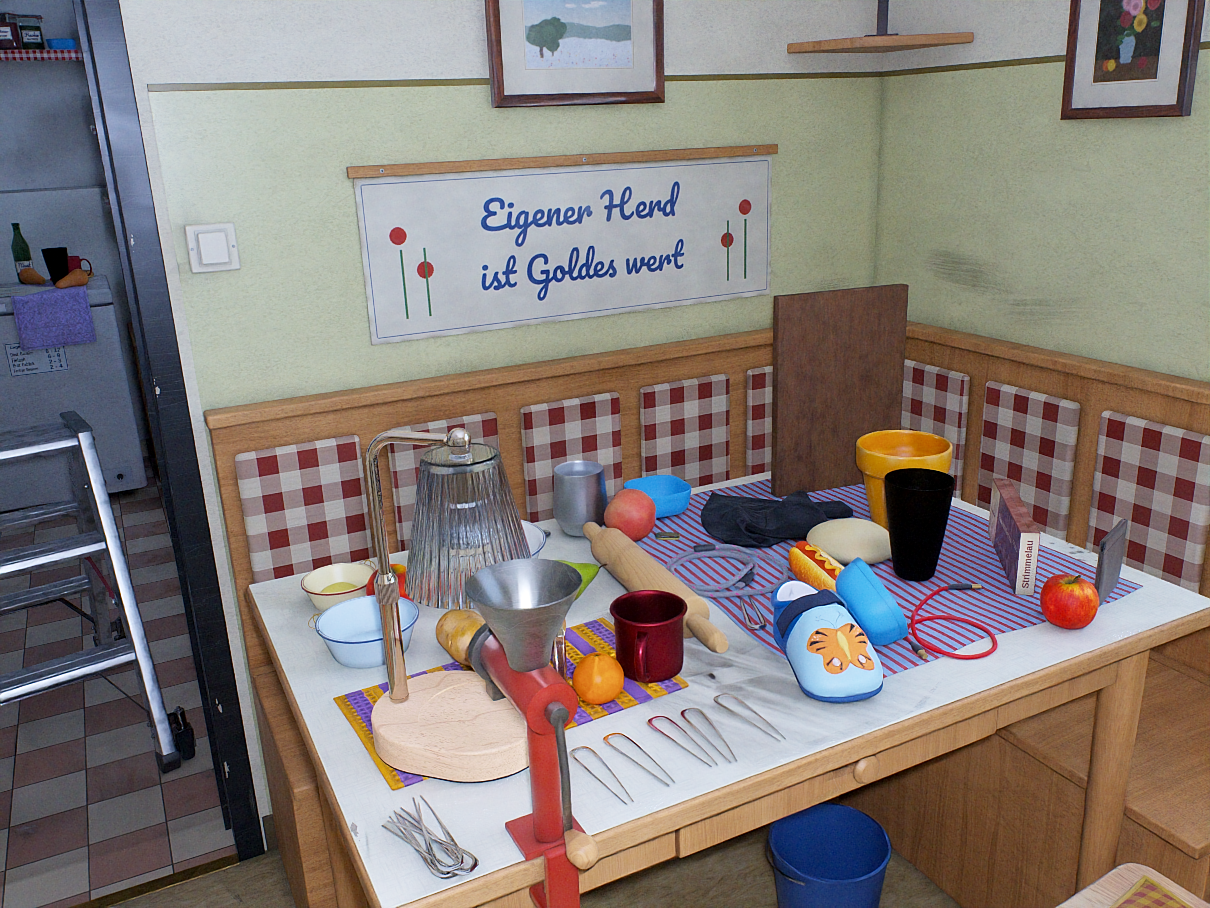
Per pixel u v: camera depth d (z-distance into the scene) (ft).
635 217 6.746
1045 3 6.076
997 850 5.666
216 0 5.325
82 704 8.587
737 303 7.310
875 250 7.750
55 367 12.688
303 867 5.291
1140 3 5.497
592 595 4.550
